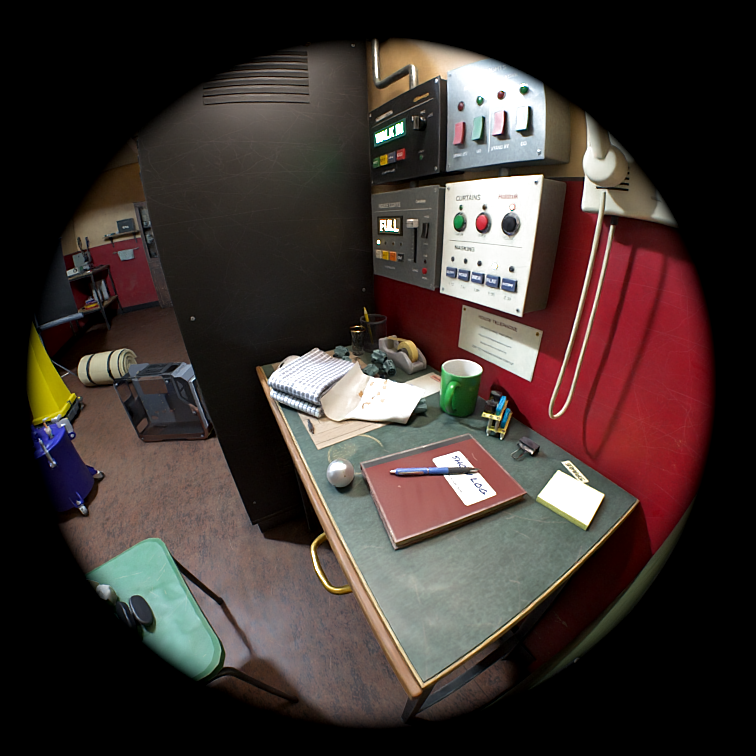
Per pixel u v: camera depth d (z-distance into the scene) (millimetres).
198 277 724
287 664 795
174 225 650
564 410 465
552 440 536
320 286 886
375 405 628
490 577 332
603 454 450
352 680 758
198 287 734
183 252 684
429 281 630
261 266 786
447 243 553
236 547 1152
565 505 399
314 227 807
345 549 377
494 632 279
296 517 1267
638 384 380
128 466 1553
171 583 585
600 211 309
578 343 448
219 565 1081
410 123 538
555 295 462
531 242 404
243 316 819
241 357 865
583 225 390
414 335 858
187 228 666
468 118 423
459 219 502
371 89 707
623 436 415
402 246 682
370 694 722
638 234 328
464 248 519
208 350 812
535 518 397
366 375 707
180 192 626
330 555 1124
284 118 654
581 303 364
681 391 328
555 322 475
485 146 416
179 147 582
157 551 652
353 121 726
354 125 732
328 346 983
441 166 517
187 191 632
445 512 398
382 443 549
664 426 357
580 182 372
